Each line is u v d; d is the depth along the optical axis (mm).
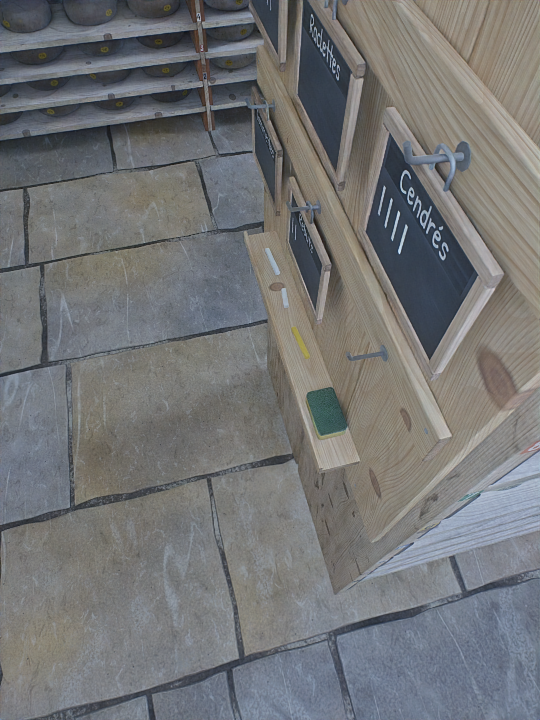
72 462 1821
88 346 2078
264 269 1107
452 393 492
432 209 388
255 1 778
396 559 1181
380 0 432
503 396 408
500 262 347
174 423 1898
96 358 2048
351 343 782
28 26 2260
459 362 466
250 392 1971
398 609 1573
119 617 1552
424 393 532
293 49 753
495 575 1627
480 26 344
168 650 1507
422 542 1044
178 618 1553
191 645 1515
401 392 576
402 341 567
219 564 1637
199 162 2710
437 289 408
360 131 575
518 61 314
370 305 614
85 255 2354
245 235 1141
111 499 1752
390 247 480
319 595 1590
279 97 823
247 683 1465
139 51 2493
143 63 2455
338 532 1309
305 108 647
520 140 312
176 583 1605
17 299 2204
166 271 2298
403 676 1478
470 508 919
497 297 387
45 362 2043
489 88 346
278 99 832
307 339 1010
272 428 1892
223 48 2515
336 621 1552
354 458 878
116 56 2467
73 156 2724
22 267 2311
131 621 1547
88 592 1589
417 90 404
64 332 2113
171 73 2596
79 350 2067
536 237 307
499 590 1604
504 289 377
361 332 724
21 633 1527
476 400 451
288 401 1673
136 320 2150
